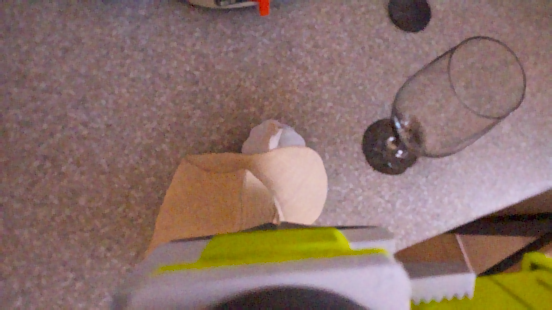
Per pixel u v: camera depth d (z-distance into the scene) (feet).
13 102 0.804
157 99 0.868
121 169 0.824
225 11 0.944
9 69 0.814
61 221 0.781
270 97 0.927
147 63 0.879
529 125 1.076
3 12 0.833
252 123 0.905
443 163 0.995
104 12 0.879
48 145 0.803
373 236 0.311
